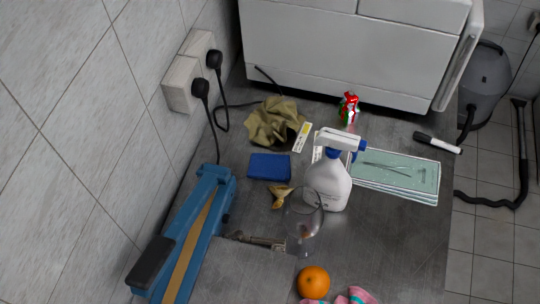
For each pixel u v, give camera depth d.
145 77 0.741
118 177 0.727
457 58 0.913
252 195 1.010
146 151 0.812
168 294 0.825
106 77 0.622
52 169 0.544
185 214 0.808
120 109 0.684
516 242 1.856
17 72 0.443
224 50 1.124
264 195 1.009
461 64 0.913
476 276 1.783
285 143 1.084
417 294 0.878
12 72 0.436
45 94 0.498
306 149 1.074
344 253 0.931
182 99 0.824
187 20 0.853
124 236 0.796
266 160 1.047
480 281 1.770
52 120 0.523
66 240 0.609
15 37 0.427
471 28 0.835
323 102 1.151
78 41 0.536
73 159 0.587
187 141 1.015
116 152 0.702
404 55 0.947
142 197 0.839
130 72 0.687
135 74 0.704
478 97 1.905
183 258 0.864
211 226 0.904
